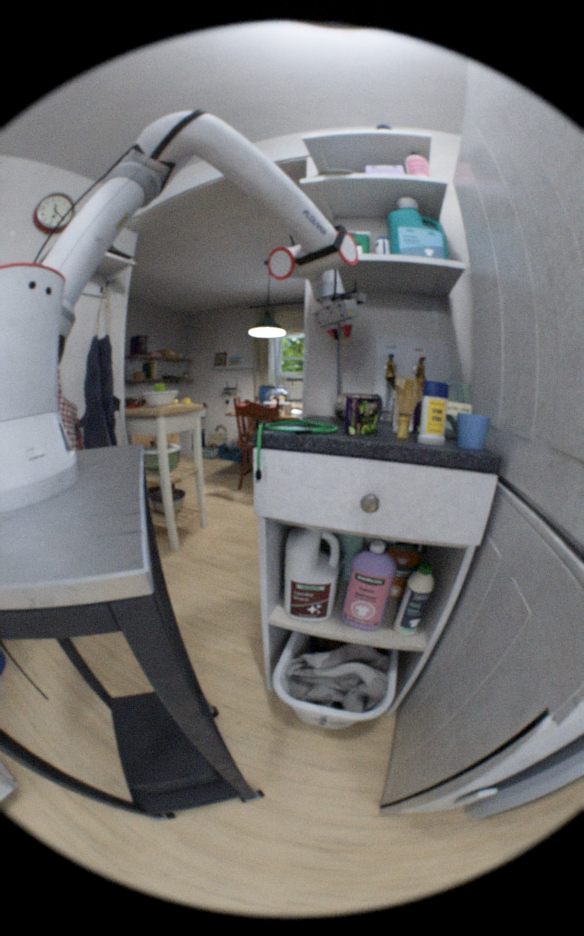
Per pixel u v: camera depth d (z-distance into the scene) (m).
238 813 0.301
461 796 0.137
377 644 0.579
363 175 0.468
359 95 0.288
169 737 0.353
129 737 0.320
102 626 0.105
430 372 0.790
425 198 0.505
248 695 0.748
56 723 0.394
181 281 2.574
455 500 0.424
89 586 0.098
